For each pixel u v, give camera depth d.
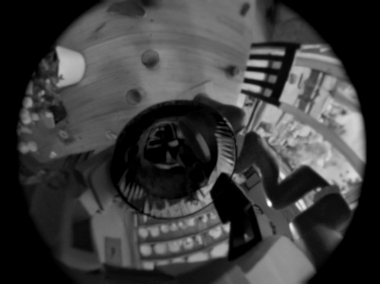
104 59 0.133
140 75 0.253
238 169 0.217
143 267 0.537
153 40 0.158
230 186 0.059
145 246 0.847
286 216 0.691
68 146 0.263
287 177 0.144
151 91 0.322
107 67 0.164
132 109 0.348
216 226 1.157
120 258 0.540
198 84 0.357
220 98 0.439
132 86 0.273
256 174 1.584
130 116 0.368
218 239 1.067
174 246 0.944
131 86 0.272
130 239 0.899
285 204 0.117
